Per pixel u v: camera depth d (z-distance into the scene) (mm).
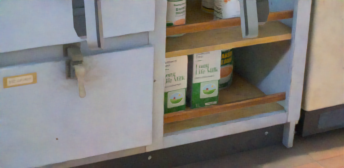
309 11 2227
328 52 2319
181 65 2270
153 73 2080
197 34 2227
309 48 2303
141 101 2077
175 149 2271
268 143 2418
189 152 2297
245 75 2582
